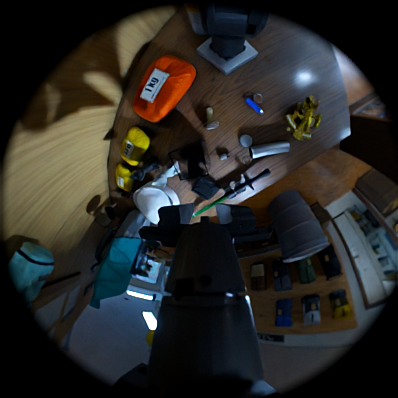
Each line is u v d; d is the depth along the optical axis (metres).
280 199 1.072
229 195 0.303
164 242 0.110
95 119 0.090
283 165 0.223
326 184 0.752
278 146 0.165
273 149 0.174
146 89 0.080
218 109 0.153
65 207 0.118
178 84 0.085
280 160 0.215
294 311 0.538
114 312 0.652
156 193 0.306
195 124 0.187
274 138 0.175
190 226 0.082
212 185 0.293
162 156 0.261
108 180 0.359
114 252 0.318
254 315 0.936
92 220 0.340
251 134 0.185
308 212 0.722
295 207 0.847
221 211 0.142
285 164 0.218
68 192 0.119
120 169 0.260
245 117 0.156
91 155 0.160
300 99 0.071
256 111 0.138
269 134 0.172
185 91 0.109
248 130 0.179
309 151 0.159
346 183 0.542
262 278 1.230
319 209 0.918
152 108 0.118
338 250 0.527
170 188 0.357
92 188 0.251
